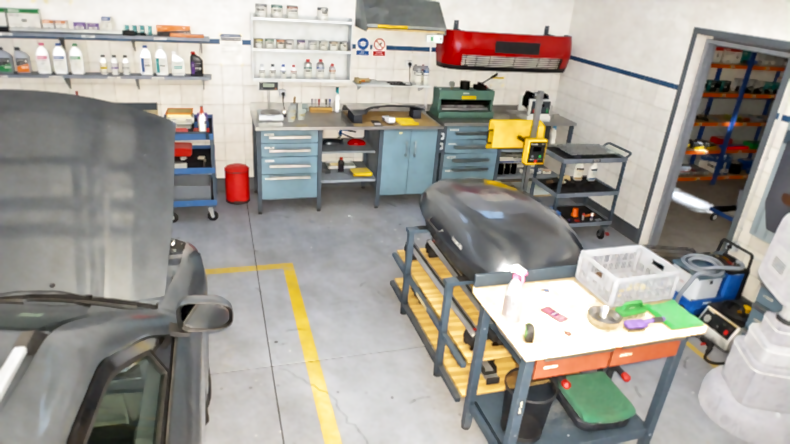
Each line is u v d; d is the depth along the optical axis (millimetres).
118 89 5215
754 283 4265
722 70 7280
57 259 2378
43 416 1184
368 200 6002
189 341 2208
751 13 4158
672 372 2705
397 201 6039
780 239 2978
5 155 2496
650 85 5206
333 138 5780
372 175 5794
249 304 4008
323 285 4328
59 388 1283
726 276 4081
